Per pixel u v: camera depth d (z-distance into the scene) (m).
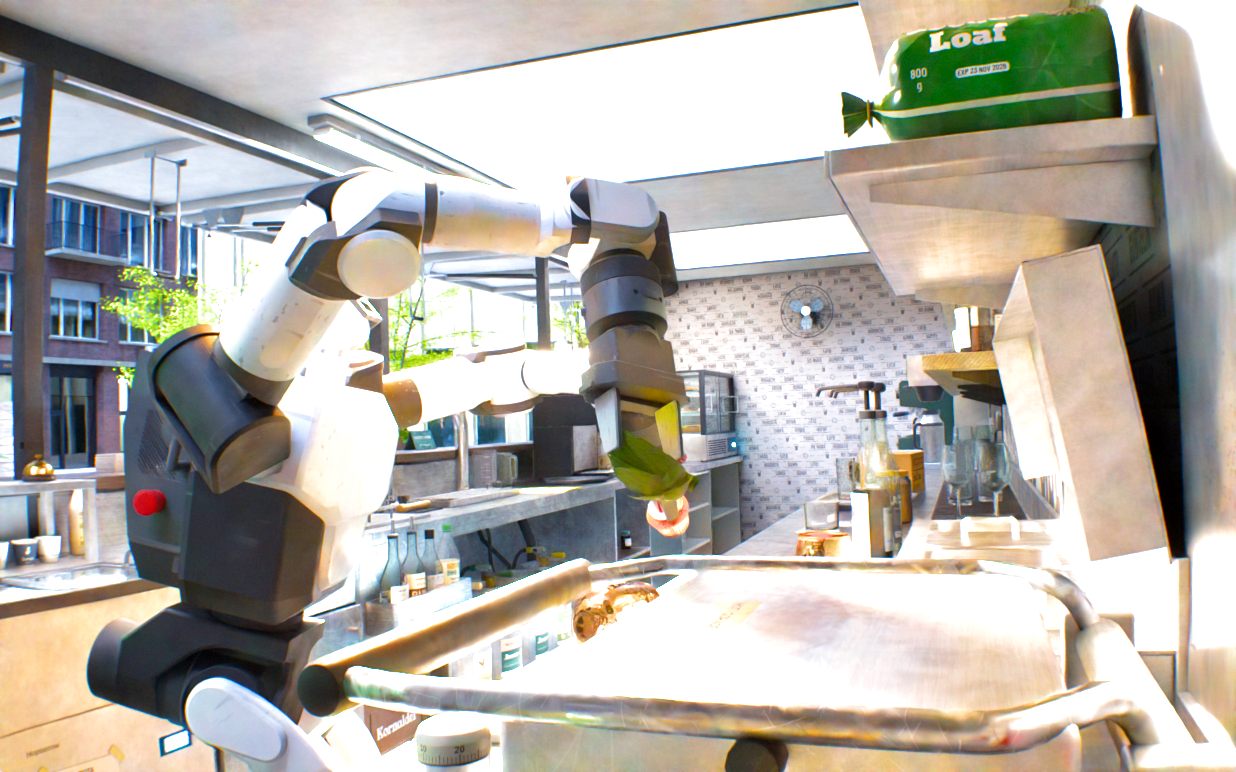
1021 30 0.798
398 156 3.727
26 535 2.332
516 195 0.961
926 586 0.634
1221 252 0.557
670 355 0.972
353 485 1.182
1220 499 0.587
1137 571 0.867
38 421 2.392
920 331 6.918
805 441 7.181
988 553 1.226
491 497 3.817
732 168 4.228
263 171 3.742
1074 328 0.722
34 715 1.685
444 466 4.297
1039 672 0.413
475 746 0.748
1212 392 0.601
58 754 1.727
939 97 0.823
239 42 2.643
